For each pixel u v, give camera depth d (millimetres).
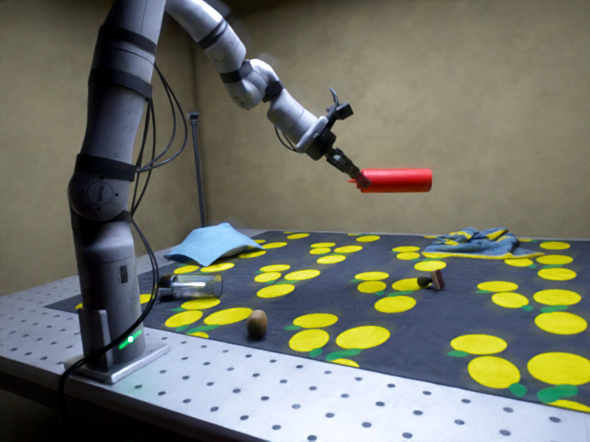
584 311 842
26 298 1192
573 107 1469
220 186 2276
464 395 590
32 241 1558
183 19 809
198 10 807
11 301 1173
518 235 1608
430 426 530
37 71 1570
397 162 1794
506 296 952
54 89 1624
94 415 718
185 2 801
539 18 1481
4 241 1478
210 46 835
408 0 1683
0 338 912
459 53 1620
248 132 2140
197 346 806
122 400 656
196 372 706
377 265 1280
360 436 520
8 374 843
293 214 2079
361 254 1430
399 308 924
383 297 1000
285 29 1961
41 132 1584
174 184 2147
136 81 696
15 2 1505
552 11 1460
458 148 1669
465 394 592
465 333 781
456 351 715
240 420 568
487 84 1588
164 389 660
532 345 718
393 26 1725
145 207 1993
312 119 944
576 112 1467
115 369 707
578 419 524
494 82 1576
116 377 692
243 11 2056
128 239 744
